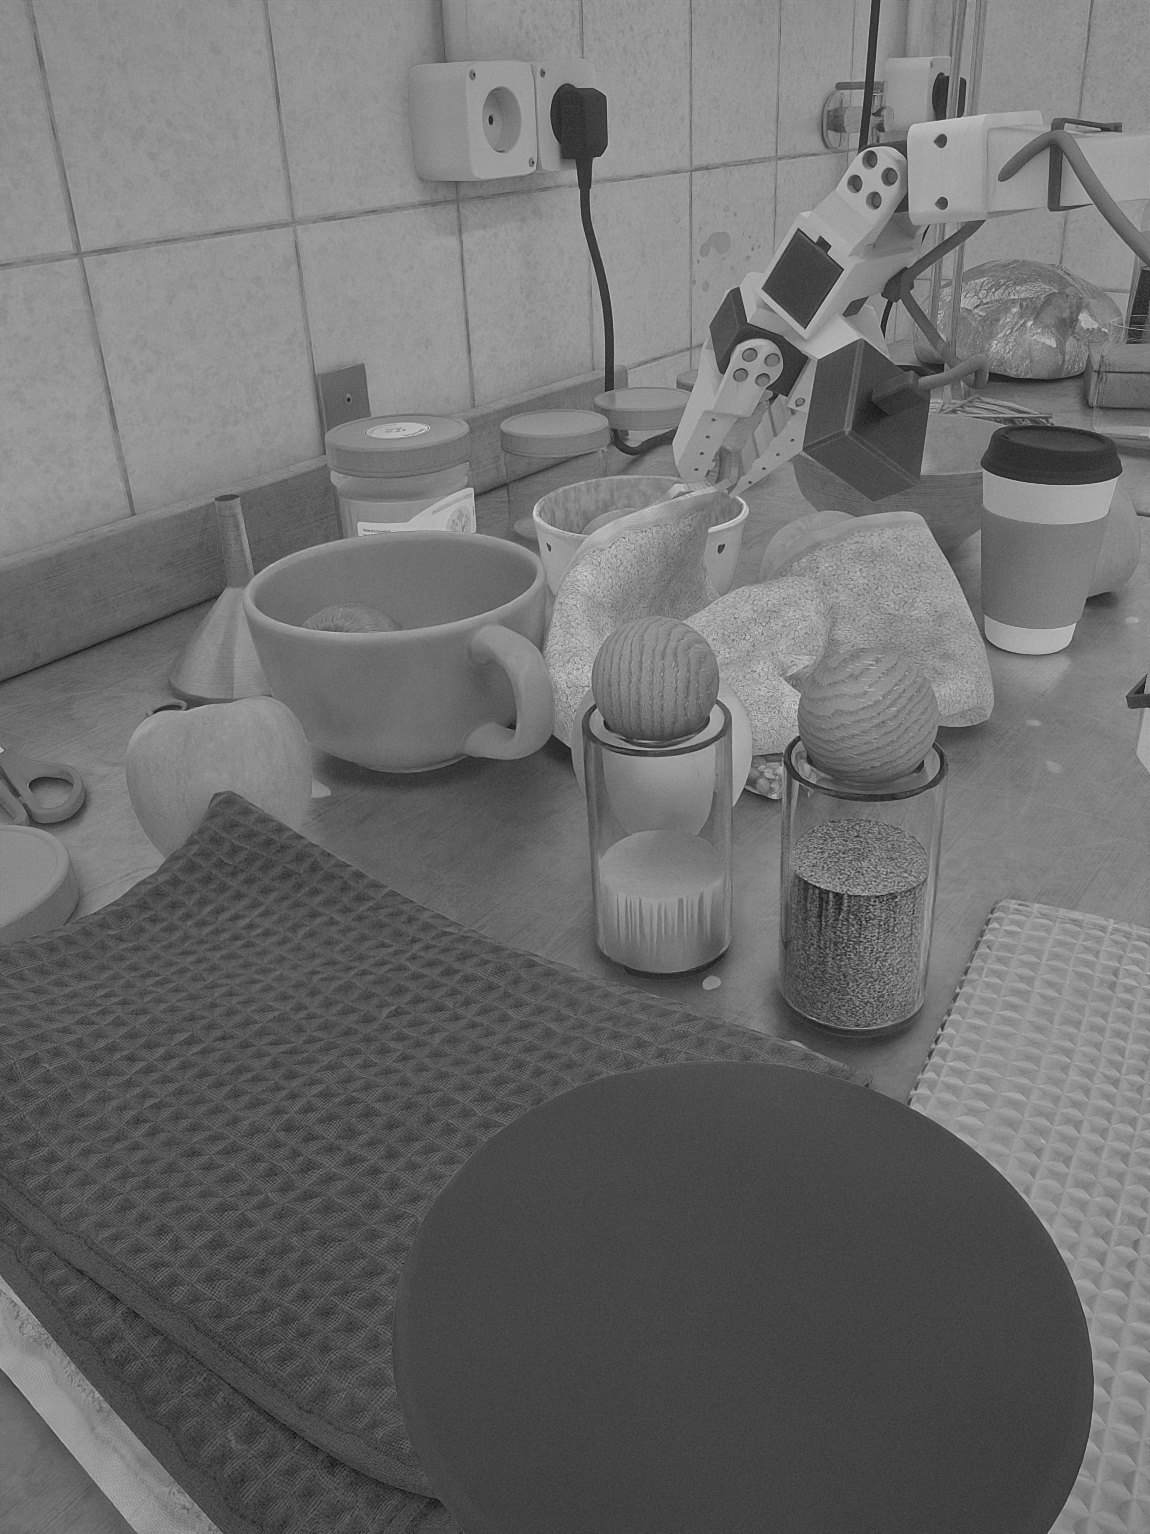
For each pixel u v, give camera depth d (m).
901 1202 0.145
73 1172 0.319
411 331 0.857
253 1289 0.286
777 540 0.634
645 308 1.065
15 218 0.620
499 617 0.505
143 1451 0.271
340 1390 0.263
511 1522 0.114
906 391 0.436
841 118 1.212
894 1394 0.123
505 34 0.851
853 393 0.442
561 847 0.496
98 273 0.663
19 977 0.376
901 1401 0.123
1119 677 0.612
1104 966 0.406
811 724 0.352
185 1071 0.352
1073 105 1.303
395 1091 0.342
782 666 0.530
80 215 0.646
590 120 0.836
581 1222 0.144
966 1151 0.151
